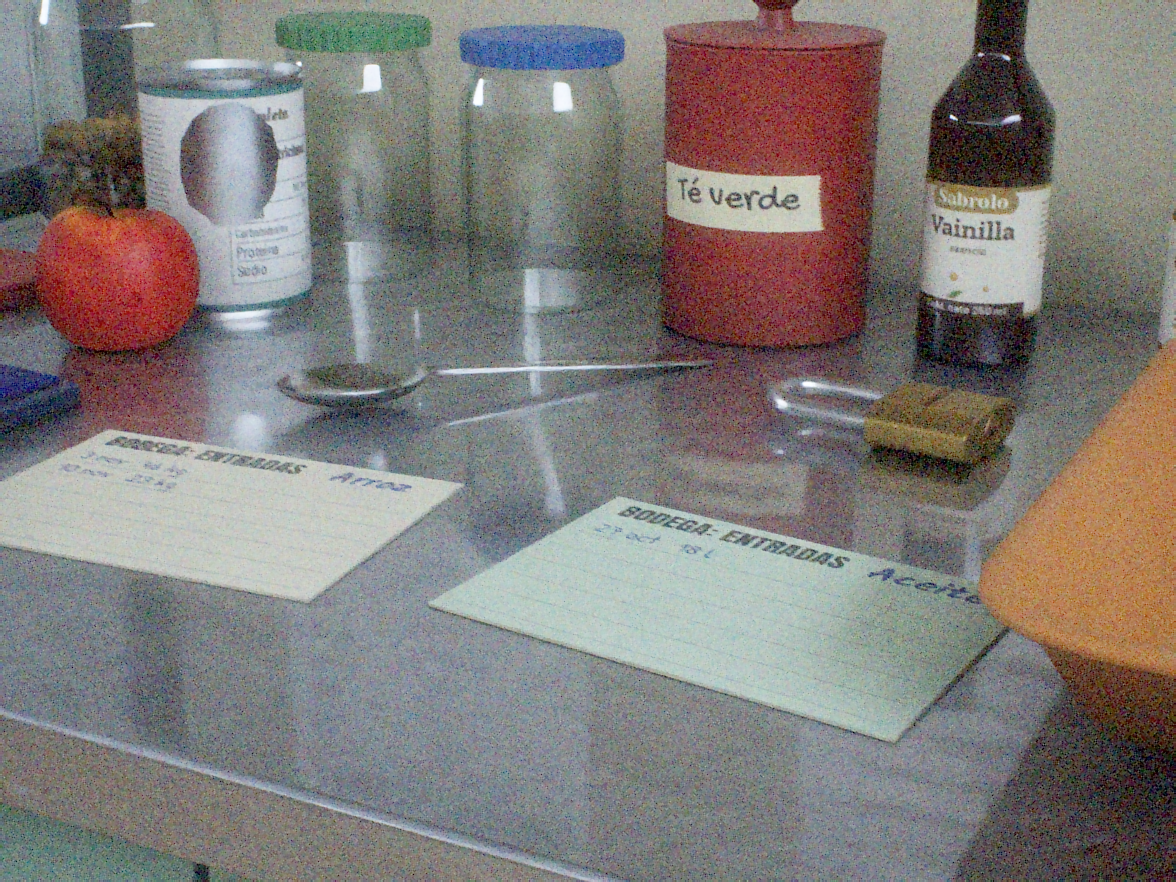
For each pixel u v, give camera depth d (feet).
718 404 2.311
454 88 3.193
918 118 2.837
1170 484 1.810
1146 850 1.311
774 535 1.873
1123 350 2.564
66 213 2.471
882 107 2.857
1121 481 1.709
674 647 1.616
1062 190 2.770
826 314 2.555
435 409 2.282
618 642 1.625
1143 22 2.644
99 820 1.490
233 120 2.573
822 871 1.282
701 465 2.091
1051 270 2.815
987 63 2.376
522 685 1.554
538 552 1.824
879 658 1.598
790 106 2.436
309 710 1.507
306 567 1.783
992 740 1.467
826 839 1.322
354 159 3.332
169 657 1.601
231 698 1.527
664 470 2.073
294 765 1.420
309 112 3.345
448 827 1.334
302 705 1.516
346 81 3.289
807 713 1.499
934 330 2.483
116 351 2.520
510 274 2.967
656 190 3.077
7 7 3.592
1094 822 1.347
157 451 2.107
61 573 1.777
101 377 2.402
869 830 1.334
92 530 1.871
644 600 1.713
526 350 2.540
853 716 1.494
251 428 2.205
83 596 1.725
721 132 2.471
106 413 2.257
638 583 1.752
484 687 1.550
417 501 1.958
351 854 1.373
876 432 2.118
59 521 1.895
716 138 2.478
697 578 1.764
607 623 1.664
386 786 1.390
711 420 2.249
